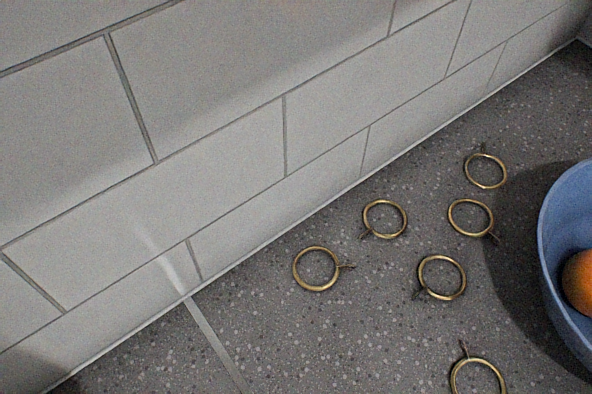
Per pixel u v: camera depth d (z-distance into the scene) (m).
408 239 0.493
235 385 0.414
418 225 0.502
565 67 0.634
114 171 0.288
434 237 0.495
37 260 0.298
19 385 0.382
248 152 0.361
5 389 0.373
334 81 0.369
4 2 0.189
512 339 0.439
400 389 0.414
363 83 0.398
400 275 0.471
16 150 0.236
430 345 0.435
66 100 0.235
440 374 0.421
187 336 0.437
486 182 0.533
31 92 0.221
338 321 0.445
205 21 0.255
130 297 0.397
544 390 0.415
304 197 0.475
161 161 0.307
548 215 0.423
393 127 0.495
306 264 0.476
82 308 0.364
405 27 0.381
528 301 0.458
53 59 0.217
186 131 0.303
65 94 0.232
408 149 0.553
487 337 0.439
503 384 0.412
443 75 0.485
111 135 0.267
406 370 0.423
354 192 0.524
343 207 0.513
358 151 0.482
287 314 0.449
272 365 0.424
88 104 0.244
